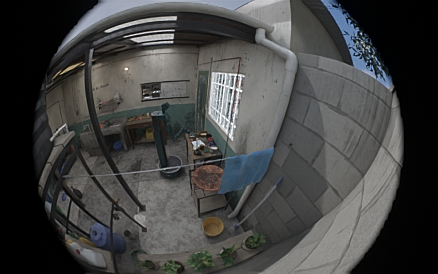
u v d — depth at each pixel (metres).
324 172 0.499
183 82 2.985
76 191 0.985
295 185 0.721
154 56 2.235
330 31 0.385
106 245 0.507
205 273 0.584
